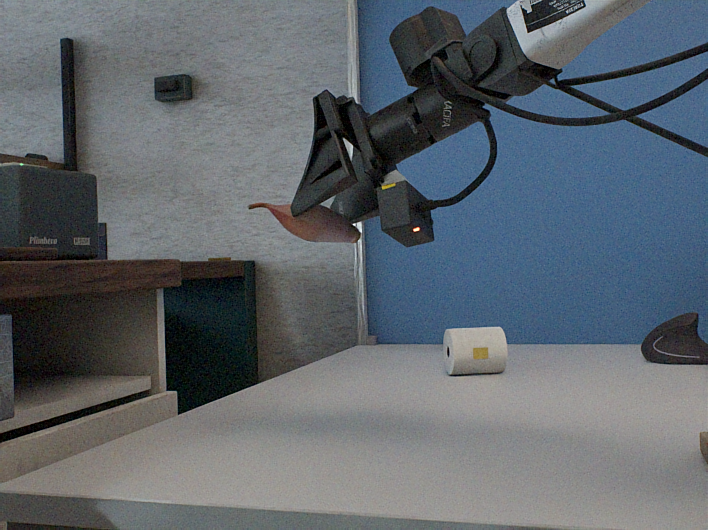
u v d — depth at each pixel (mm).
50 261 858
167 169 2081
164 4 2081
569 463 649
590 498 555
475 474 626
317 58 1950
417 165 1592
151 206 2096
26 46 2216
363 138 780
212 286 1975
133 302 1123
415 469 646
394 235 767
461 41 751
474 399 955
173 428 842
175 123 2073
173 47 2073
